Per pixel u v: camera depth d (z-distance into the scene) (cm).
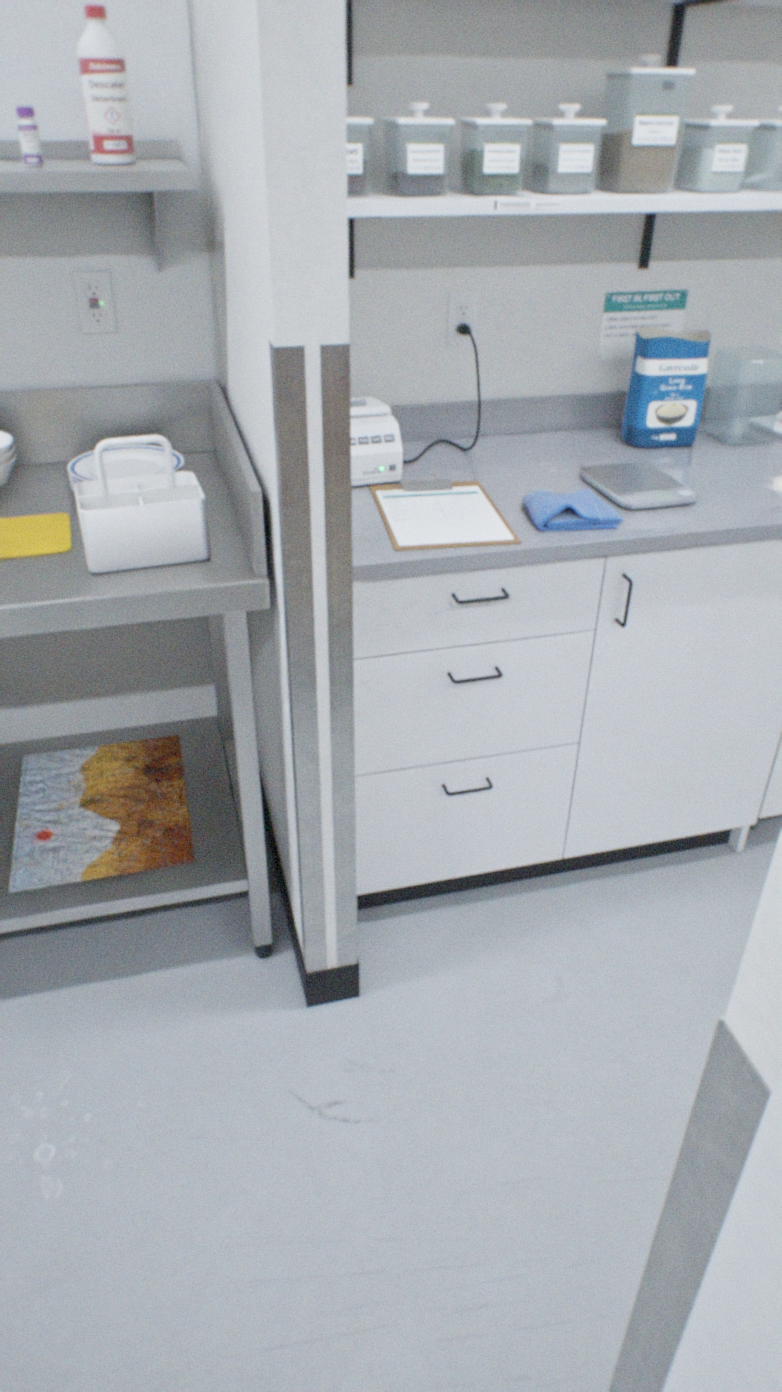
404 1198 161.2
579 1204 160.7
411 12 177.4
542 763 200.6
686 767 212.3
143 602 150.0
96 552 153.6
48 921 183.9
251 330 146.5
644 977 201.9
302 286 122.1
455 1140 170.2
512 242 203.7
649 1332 45.5
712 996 197.9
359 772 189.3
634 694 197.0
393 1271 151.3
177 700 241.7
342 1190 162.3
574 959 205.9
